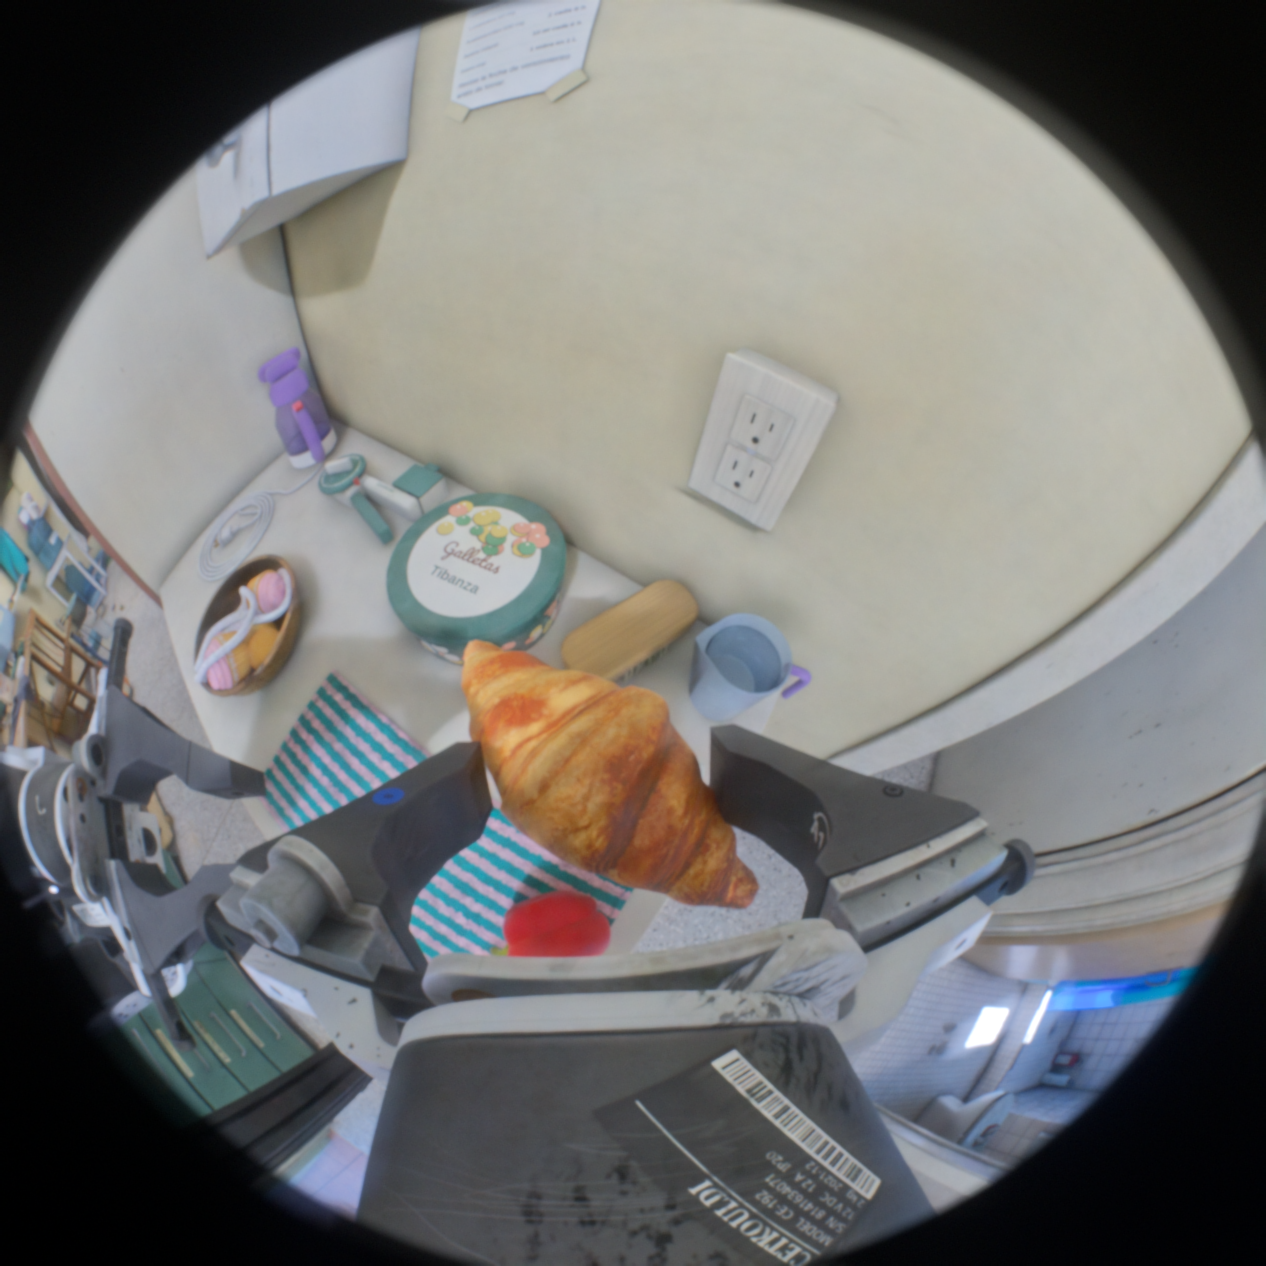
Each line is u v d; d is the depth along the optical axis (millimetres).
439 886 288
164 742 58
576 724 114
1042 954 487
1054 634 199
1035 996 638
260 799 276
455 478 522
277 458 521
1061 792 610
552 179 142
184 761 61
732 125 77
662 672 424
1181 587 74
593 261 198
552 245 194
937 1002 814
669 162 114
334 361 432
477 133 101
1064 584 171
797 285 158
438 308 283
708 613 452
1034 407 119
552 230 183
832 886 54
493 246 206
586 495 411
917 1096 531
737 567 374
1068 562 160
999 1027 650
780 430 216
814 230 122
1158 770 278
